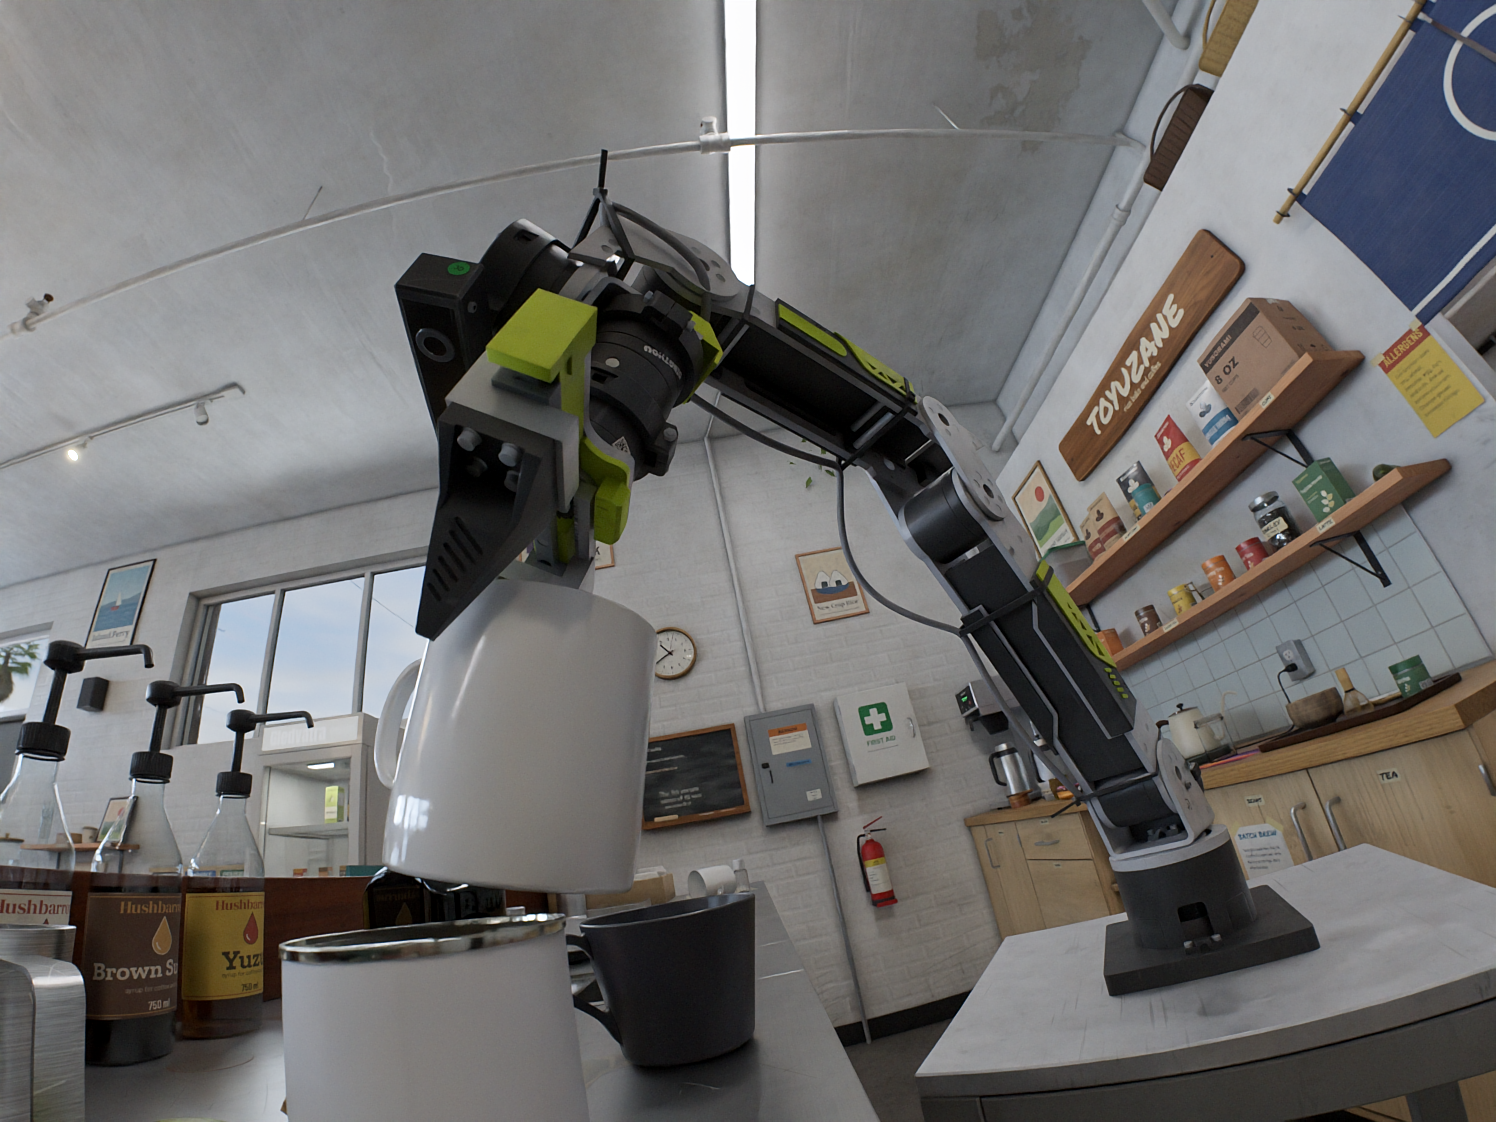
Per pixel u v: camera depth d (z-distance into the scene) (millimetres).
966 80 2029
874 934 2500
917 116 2158
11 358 1991
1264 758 999
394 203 1802
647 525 3577
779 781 2767
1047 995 358
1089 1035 276
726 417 375
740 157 2148
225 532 3607
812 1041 290
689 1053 282
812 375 399
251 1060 310
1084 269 2819
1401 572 1064
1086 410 2180
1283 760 951
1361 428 1118
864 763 2764
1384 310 994
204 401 2589
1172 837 370
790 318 346
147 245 1849
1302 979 236
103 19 1152
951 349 3503
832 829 2741
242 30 1359
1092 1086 245
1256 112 1153
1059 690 388
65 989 129
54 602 3345
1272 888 394
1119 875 379
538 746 158
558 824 151
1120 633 2228
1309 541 1142
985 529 379
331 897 684
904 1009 2329
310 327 2458
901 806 2784
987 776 2838
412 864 141
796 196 2438
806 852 2691
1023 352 3580
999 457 3807
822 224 2590
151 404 2526
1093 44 1899
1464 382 851
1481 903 207
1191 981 294
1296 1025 200
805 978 440
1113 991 319
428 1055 96
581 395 200
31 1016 132
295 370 2645
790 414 401
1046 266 2989
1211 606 1501
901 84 2027
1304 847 880
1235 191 1300
